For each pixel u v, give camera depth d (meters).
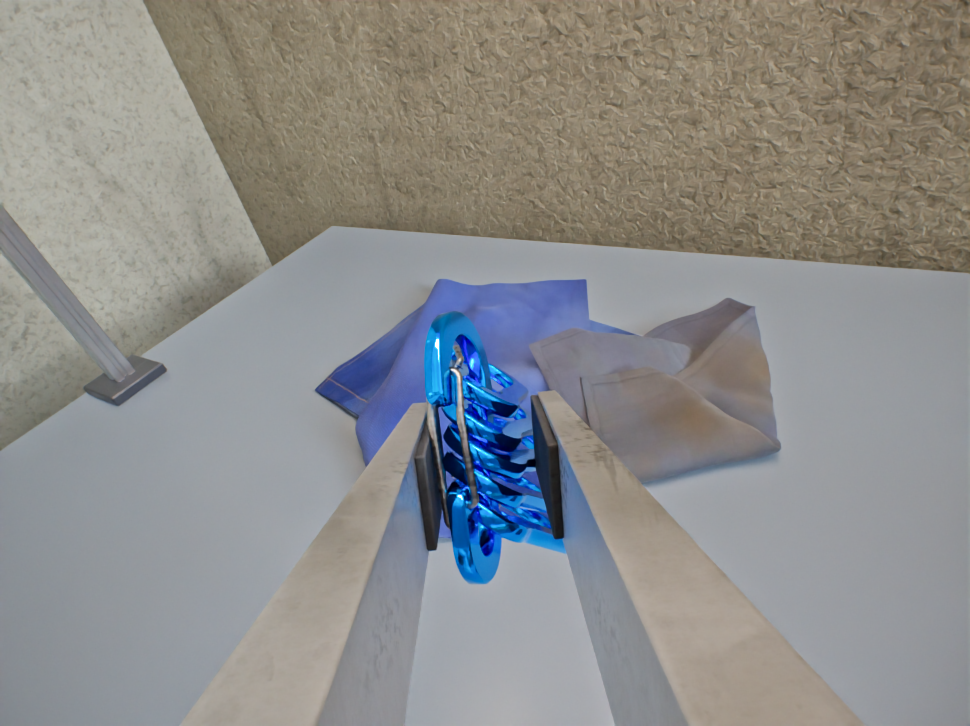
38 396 0.774
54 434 0.489
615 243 0.664
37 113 0.710
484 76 0.607
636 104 0.546
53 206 0.746
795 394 0.374
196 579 0.335
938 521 0.284
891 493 0.302
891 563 0.271
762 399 0.367
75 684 0.293
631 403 0.376
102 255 0.813
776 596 0.268
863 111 0.458
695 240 0.609
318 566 0.058
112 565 0.355
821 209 0.524
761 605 0.265
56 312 0.473
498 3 0.549
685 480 0.332
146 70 0.818
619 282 0.535
